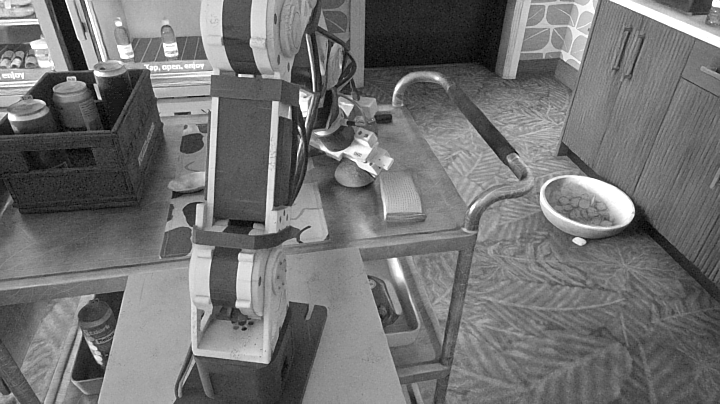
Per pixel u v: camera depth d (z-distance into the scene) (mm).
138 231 797
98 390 935
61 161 817
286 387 535
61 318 1827
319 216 839
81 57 2503
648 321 1885
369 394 542
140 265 723
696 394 1635
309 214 843
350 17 3322
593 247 2229
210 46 432
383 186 884
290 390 532
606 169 2467
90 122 943
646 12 2081
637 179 2263
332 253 727
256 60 438
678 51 1968
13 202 811
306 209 854
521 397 1610
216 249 449
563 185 2464
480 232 2297
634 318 1895
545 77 3884
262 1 418
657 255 2196
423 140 1048
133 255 751
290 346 547
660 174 2126
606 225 2273
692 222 1986
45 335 1763
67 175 797
